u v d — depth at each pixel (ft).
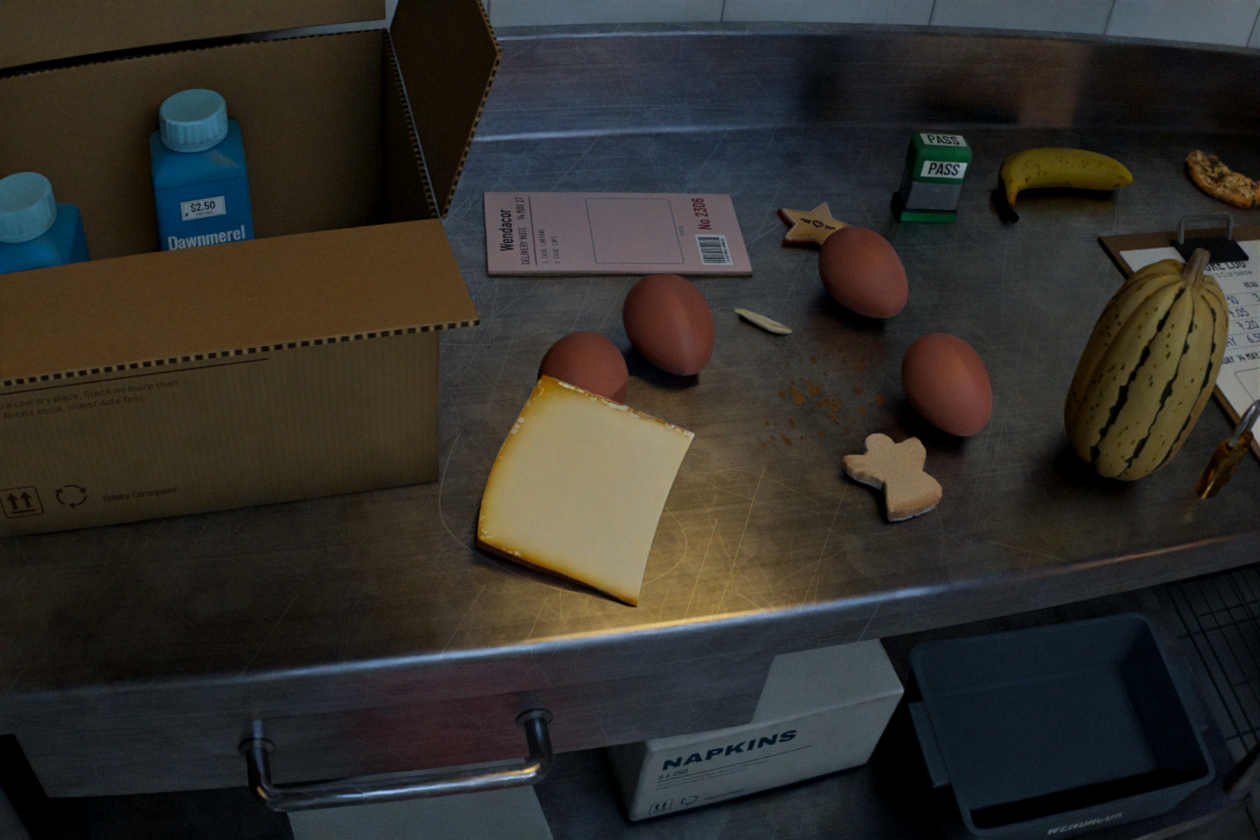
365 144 2.867
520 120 3.529
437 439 2.584
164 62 2.568
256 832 4.391
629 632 2.461
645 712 2.775
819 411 2.922
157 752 2.517
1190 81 3.903
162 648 2.317
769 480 2.762
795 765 4.602
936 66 3.679
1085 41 3.716
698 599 2.526
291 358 2.330
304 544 2.528
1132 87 3.877
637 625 2.470
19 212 2.152
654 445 2.607
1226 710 5.416
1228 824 5.462
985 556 2.662
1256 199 3.758
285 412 2.420
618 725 2.791
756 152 3.630
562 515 2.532
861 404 2.951
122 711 2.298
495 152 3.513
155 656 2.303
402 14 2.578
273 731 2.537
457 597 2.477
